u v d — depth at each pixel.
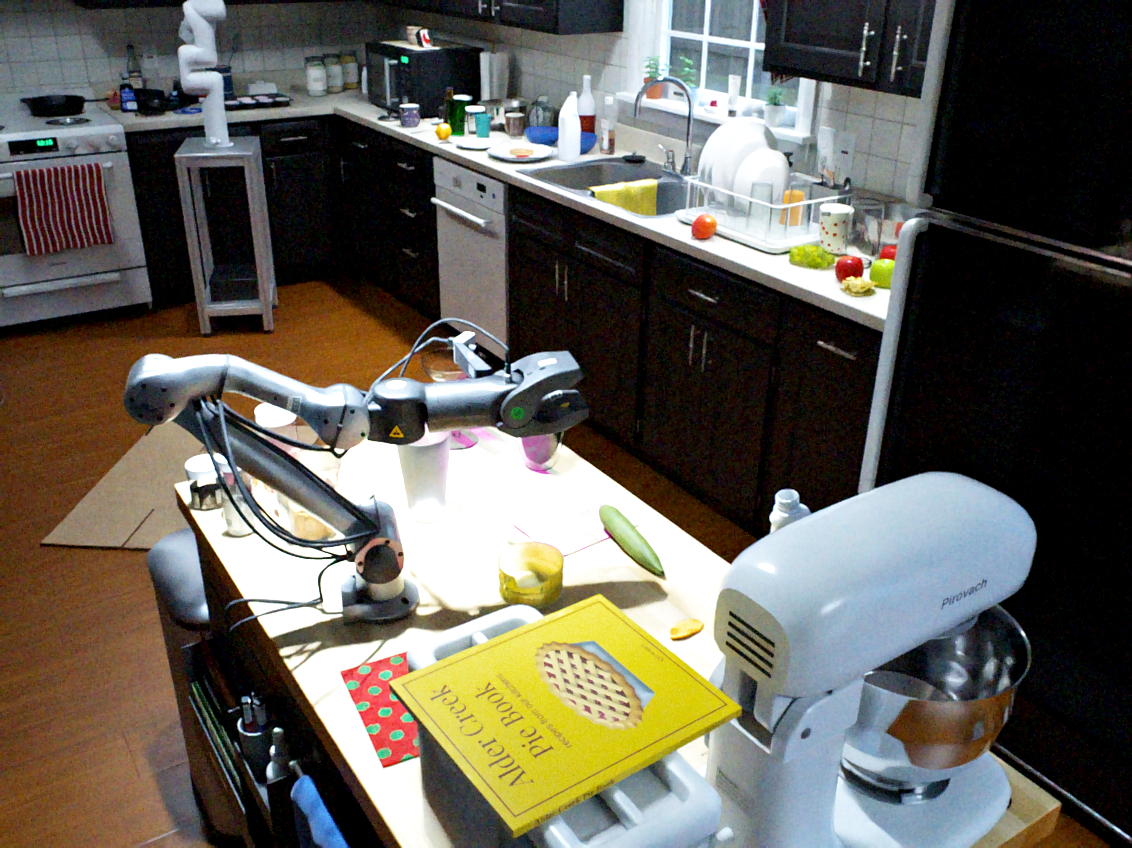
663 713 0.897
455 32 5.262
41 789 2.349
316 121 5.190
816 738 0.931
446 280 4.605
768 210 2.965
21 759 2.431
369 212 5.159
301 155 5.207
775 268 2.877
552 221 3.748
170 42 5.251
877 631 0.896
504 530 1.632
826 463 2.845
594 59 4.330
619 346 3.566
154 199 4.906
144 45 5.187
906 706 0.982
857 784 1.110
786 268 2.878
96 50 5.084
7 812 2.288
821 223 2.947
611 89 4.280
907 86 2.687
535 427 1.357
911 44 2.647
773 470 3.035
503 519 1.661
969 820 1.073
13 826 2.254
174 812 2.294
